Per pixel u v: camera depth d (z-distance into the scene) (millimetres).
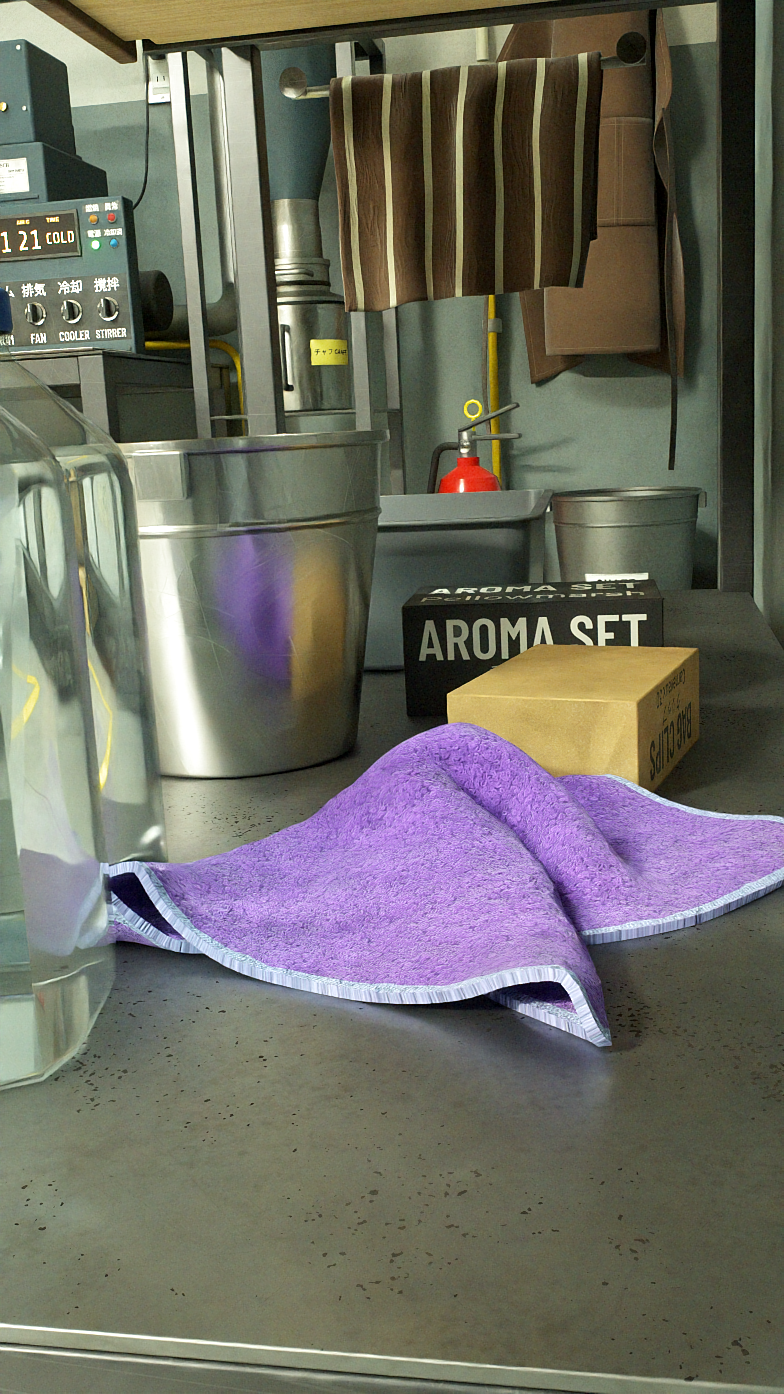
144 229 2473
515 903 473
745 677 945
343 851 548
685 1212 319
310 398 2135
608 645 845
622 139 2165
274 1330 285
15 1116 381
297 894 518
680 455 2382
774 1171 334
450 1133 360
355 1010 438
